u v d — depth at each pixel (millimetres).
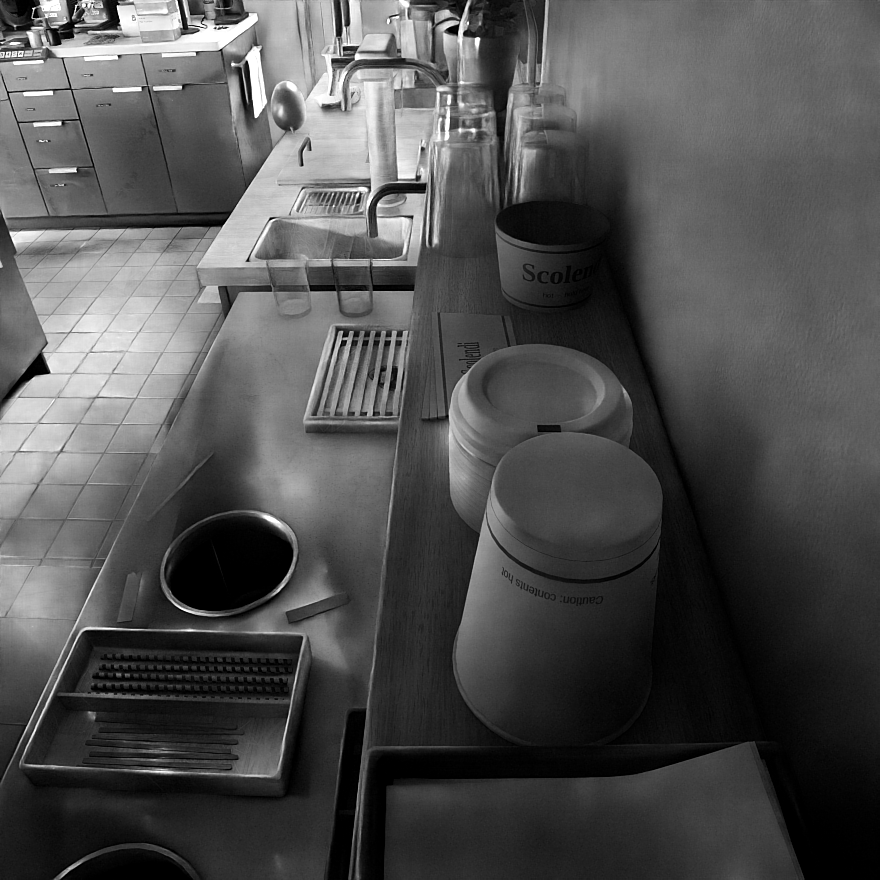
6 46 3248
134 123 3457
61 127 3471
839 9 239
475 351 514
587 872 215
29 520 2163
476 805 232
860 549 231
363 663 724
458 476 383
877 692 219
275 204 1641
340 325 1189
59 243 3736
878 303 221
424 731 300
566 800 233
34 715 679
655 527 245
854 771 230
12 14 3399
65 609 1902
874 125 221
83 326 3059
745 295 330
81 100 3389
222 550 1096
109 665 711
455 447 375
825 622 253
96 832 595
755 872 200
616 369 505
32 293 3305
